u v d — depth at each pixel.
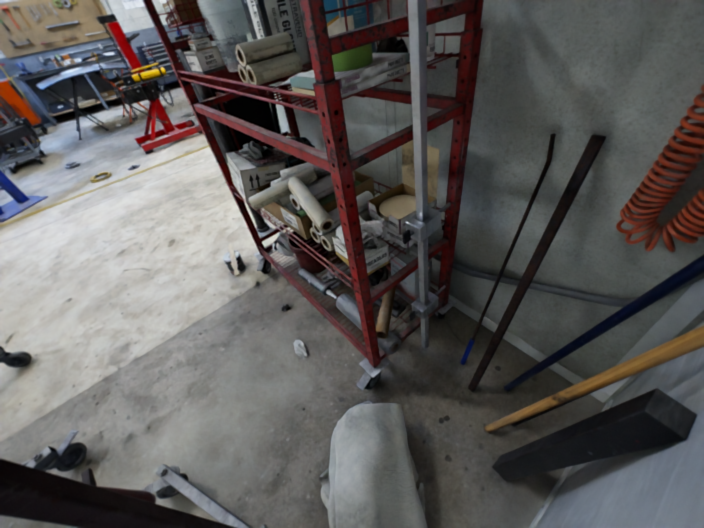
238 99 1.461
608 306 0.896
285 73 0.820
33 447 1.293
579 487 0.728
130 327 1.728
